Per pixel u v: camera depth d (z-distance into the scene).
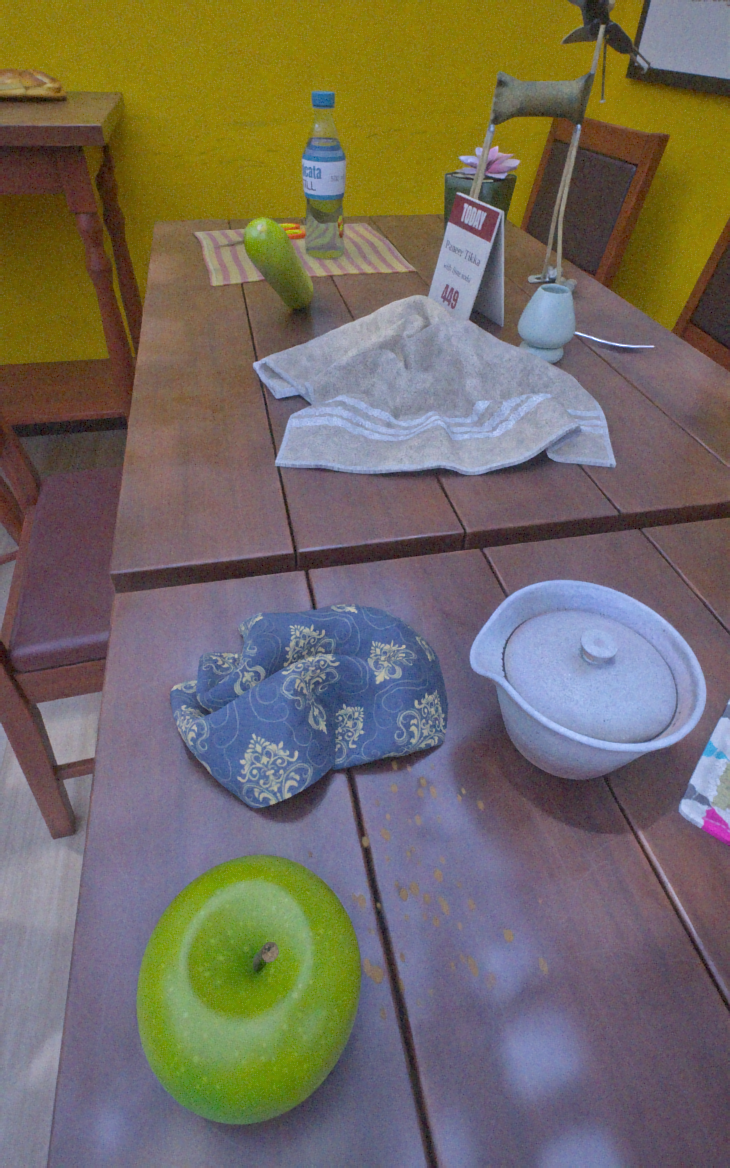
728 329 1.217
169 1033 0.193
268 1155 0.222
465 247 0.768
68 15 1.380
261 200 1.696
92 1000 0.255
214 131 1.573
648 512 0.521
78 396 1.585
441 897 0.289
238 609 0.421
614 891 0.293
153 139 1.558
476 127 1.690
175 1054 0.191
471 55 1.582
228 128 1.575
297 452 0.562
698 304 1.303
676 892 0.293
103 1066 0.240
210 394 0.649
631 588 0.448
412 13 1.502
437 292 0.828
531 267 1.001
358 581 0.445
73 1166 0.219
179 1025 0.193
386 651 0.369
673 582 0.454
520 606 0.349
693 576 0.459
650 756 0.347
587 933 0.279
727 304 1.220
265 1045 0.190
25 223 1.617
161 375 0.679
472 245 0.756
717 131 1.348
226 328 0.780
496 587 0.444
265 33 1.470
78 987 0.258
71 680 0.825
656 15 1.454
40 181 1.165
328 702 0.350
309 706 0.329
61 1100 0.232
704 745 0.353
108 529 0.946
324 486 0.531
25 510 1.063
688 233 1.465
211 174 1.632
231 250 1.020
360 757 0.331
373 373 0.633
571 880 0.296
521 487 0.539
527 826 0.315
